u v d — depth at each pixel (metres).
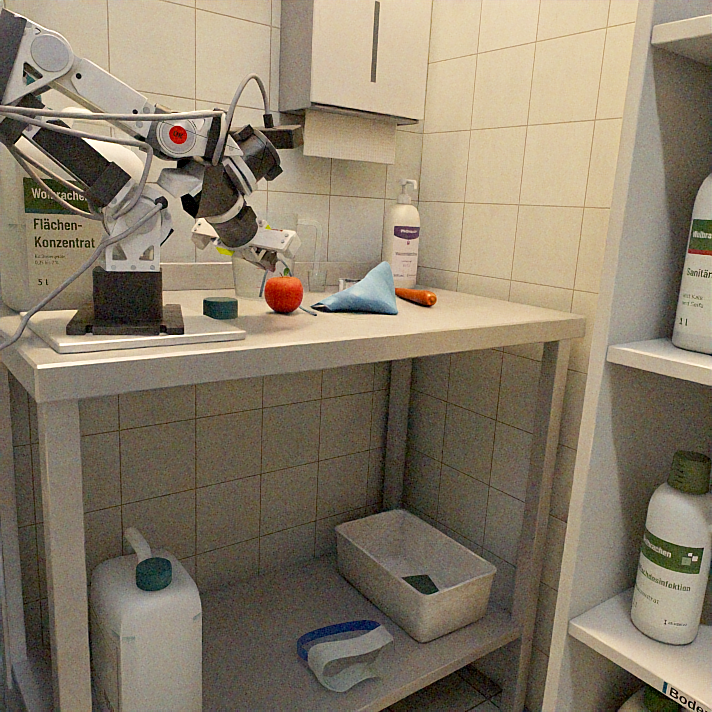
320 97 1.181
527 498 1.270
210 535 1.385
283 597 1.371
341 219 1.417
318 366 0.843
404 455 1.607
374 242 1.484
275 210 1.317
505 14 1.287
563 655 0.897
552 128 1.225
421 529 1.501
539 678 1.372
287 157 1.308
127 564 1.018
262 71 1.239
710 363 0.727
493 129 1.337
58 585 0.718
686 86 0.786
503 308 1.214
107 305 0.781
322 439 1.513
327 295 1.257
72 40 1.039
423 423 1.591
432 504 1.592
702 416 1.001
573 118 1.188
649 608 0.848
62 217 0.893
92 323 0.757
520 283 1.318
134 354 0.706
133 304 0.789
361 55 1.214
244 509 1.423
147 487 1.276
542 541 1.281
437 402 1.545
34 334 0.776
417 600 1.228
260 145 0.830
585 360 1.214
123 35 1.082
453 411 1.504
